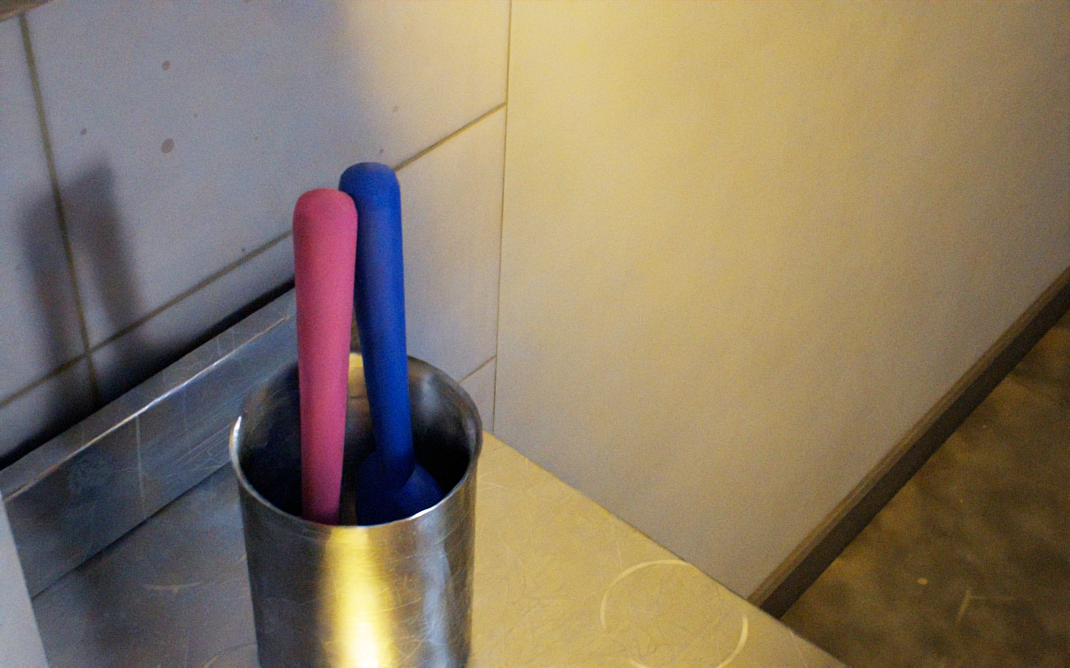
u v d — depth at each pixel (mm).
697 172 1137
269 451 672
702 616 732
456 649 684
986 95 1584
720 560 1616
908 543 1969
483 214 933
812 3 1156
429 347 956
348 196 546
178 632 711
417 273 906
